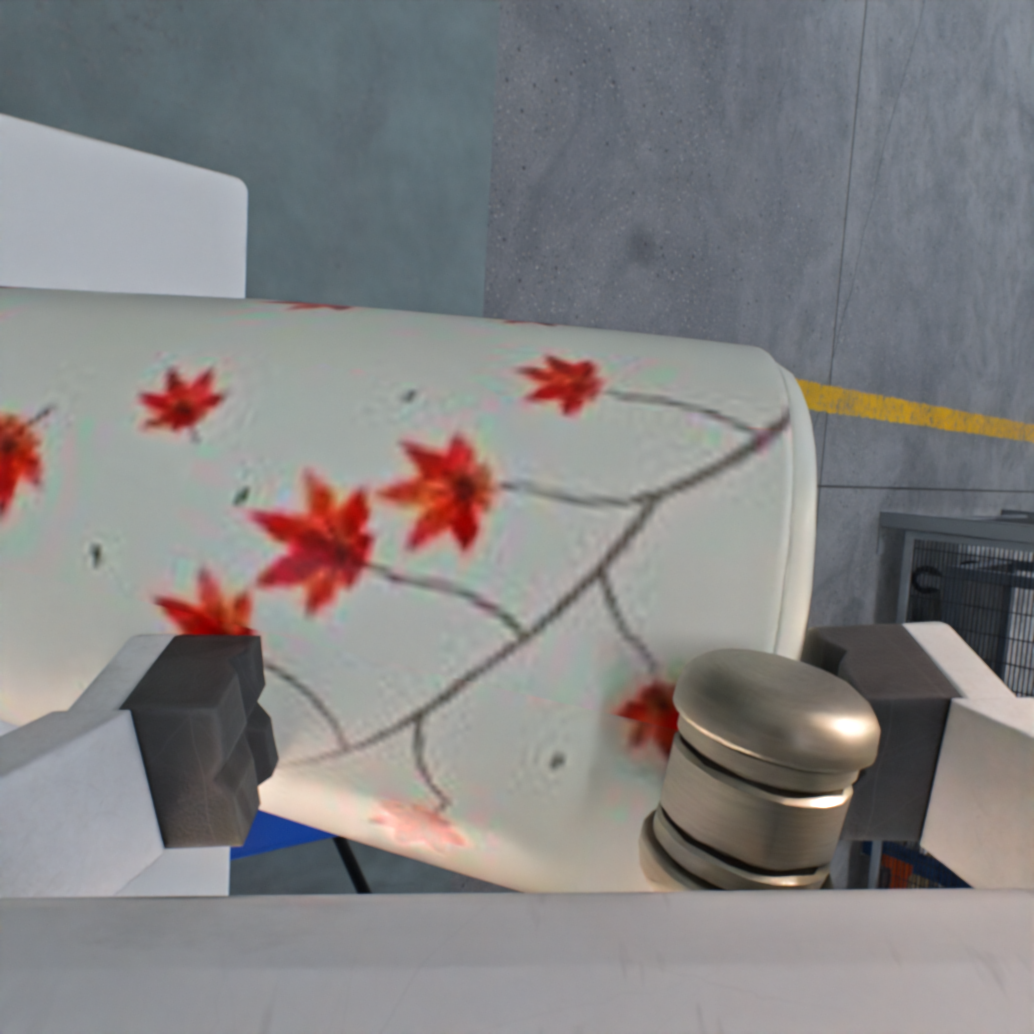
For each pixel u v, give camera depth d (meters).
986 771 0.077
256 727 0.095
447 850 0.106
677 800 0.076
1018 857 0.076
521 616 0.091
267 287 1.239
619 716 0.090
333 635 0.094
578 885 0.104
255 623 0.095
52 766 0.075
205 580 0.095
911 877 2.787
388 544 0.093
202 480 0.096
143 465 0.098
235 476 0.096
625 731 0.091
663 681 0.089
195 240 0.454
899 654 0.087
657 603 0.090
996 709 0.077
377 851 1.492
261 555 0.094
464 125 1.441
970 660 0.085
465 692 0.092
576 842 0.097
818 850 0.073
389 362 0.104
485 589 0.091
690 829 0.074
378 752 0.097
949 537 2.540
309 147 1.258
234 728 0.086
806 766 0.069
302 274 1.274
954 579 2.541
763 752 0.069
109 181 0.423
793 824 0.071
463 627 0.092
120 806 0.082
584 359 0.106
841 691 0.074
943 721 0.081
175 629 0.097
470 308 1.494
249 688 0.092
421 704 0.093
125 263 0.432
